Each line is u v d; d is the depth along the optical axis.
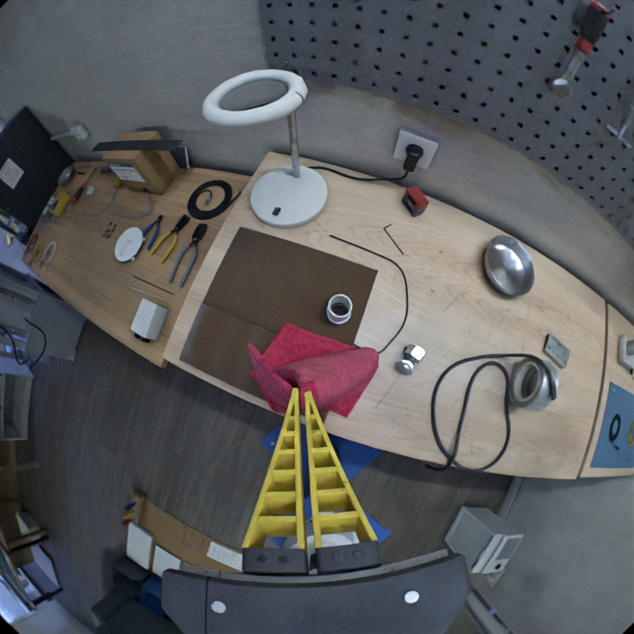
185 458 1.250
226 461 1.253
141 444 1.258
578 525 0.490
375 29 0.234
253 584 0.061
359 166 0.597
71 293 0.665
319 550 0.081
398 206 0.573
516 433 0.448
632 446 0.380
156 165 0.645
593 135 0.194
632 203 0.224
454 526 1.083
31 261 0.706
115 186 0.751
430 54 0.246
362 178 0.579
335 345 0.491
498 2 0.100
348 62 0.314
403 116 0.407
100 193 0.766
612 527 0.286
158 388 1.344
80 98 0.430
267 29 0.267
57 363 1.365
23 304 0.879
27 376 1.246
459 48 0.213
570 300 0.518
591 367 0.471
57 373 1.346
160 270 0.673
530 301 0.518
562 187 0.350
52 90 0.340
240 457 1.260
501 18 0.124
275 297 0.524
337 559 0.076
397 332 0.504
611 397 0.441
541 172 0.356
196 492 1.199
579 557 0.342
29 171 0.609
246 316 0.516
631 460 0.364
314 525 0.094
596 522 0.397
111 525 1.075
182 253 0.674
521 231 0.541
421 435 0.459
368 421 0.468
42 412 1.260
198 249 0.685
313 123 0.504
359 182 0.590
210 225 0.702
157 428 1.287
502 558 0.680
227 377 0.486
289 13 0.229
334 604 0.054
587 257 0.458
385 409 0.473
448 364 0.490
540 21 0.088
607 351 0.479
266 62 0.357
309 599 0.056
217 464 1.247
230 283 0.532
